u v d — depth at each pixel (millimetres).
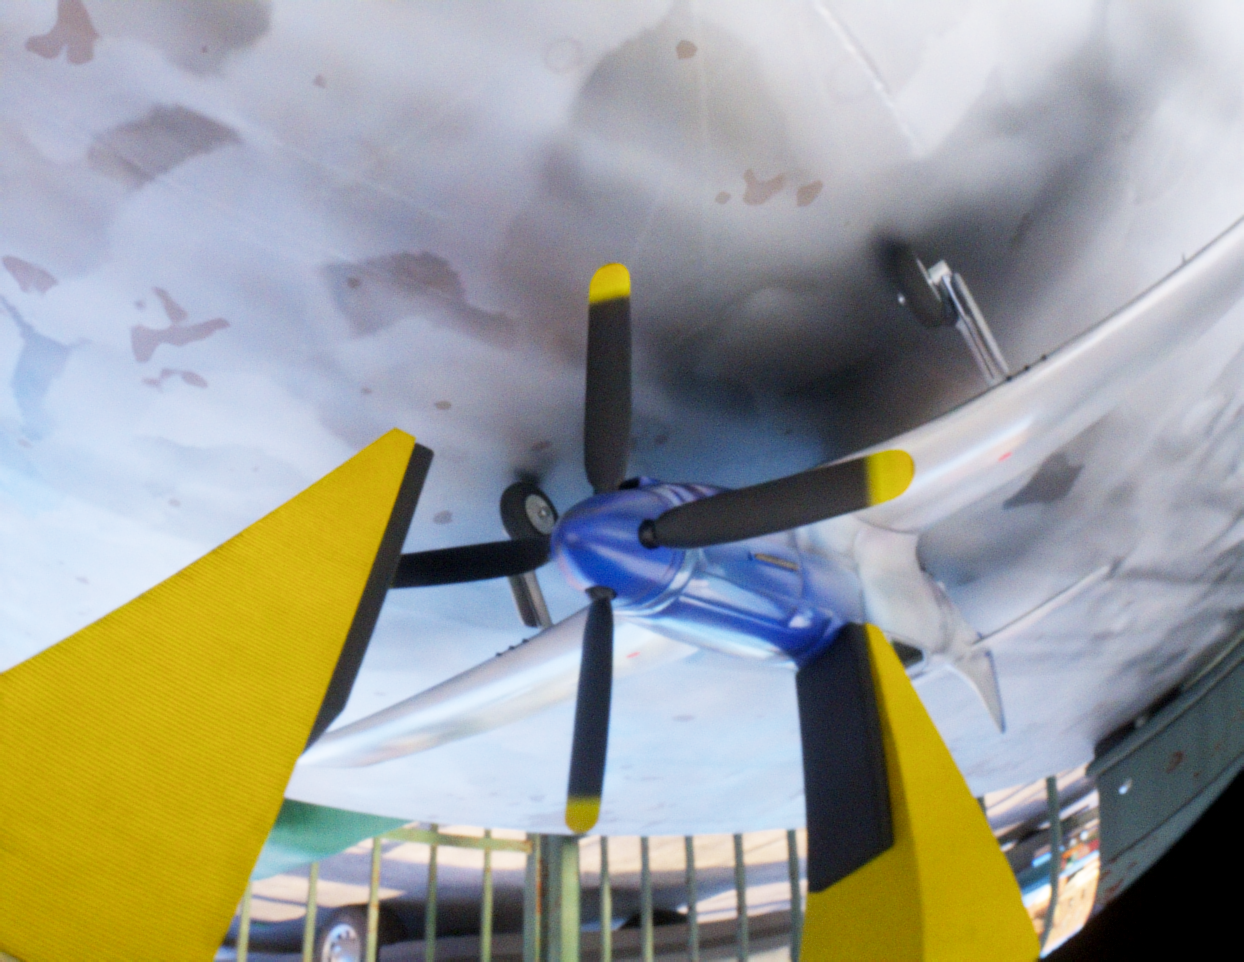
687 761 169
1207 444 119
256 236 95
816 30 82
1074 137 87
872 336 101
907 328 100
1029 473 116
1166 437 116
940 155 88
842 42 83
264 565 60
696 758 168
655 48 84
